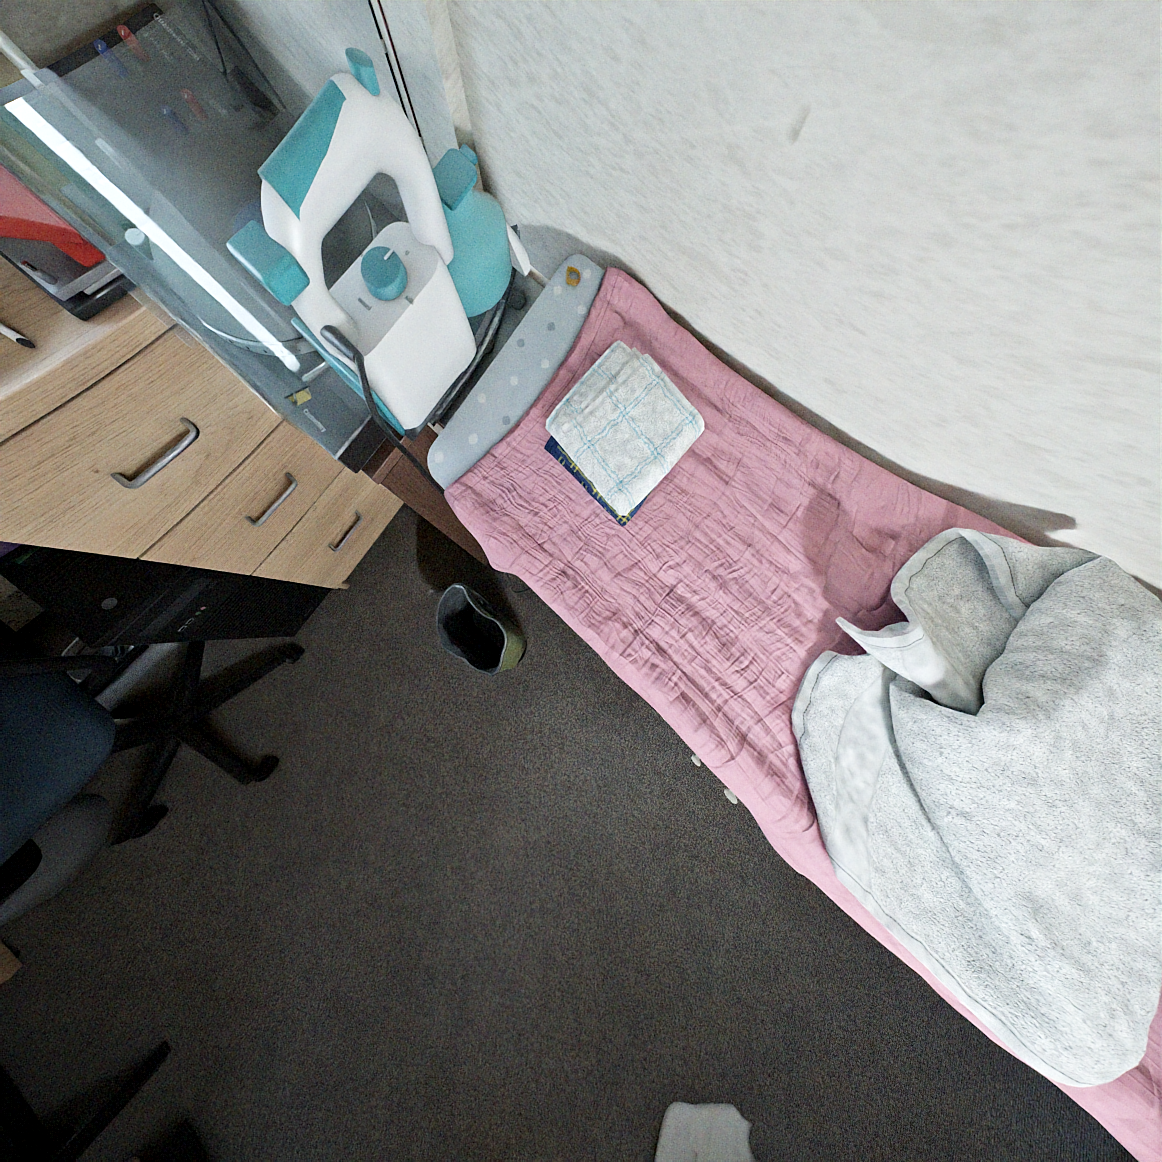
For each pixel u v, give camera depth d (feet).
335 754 3.513
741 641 0.918
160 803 3.465
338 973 3.177
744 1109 3.016
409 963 3.176
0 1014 3.236
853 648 0.915
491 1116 2.999
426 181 0.850
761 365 1.118
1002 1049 3.143
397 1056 3.071
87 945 3.287
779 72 0.728
